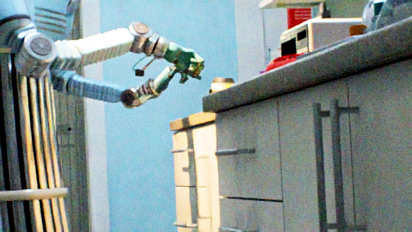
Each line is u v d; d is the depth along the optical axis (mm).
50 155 2906
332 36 2433
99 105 4206
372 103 1344
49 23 2889
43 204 2834
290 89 1667
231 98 1995
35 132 2852
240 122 2035
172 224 4254
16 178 2808
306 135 1623
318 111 1456
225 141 2166
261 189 1899
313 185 1598
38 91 2904
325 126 1532
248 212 1999
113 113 4232
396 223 1281
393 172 1284
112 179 4214
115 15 4258
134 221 4222
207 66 4325
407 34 1165
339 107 1391
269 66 2251
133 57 4263
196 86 4310
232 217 2131
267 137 1846
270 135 1826
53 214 2874
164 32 4296
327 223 1454
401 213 1264
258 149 1909
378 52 1252
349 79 1425
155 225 4239
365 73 1365
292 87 1626
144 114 4258
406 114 1238
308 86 1622
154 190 4247
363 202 1390
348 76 1429
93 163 4189
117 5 4263
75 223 8735
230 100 2004
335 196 1381
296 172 1683
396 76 1263
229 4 4361
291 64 1605
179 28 4311
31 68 2637
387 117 1296
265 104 1851
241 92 1917
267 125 1843
